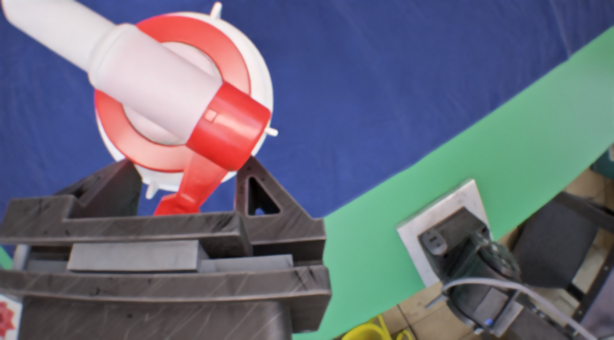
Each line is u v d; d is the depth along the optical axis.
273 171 0.443
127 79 0.097
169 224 0.079
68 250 0.083
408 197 0.479
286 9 0.376
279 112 0.418
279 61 0.397
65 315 0.065
